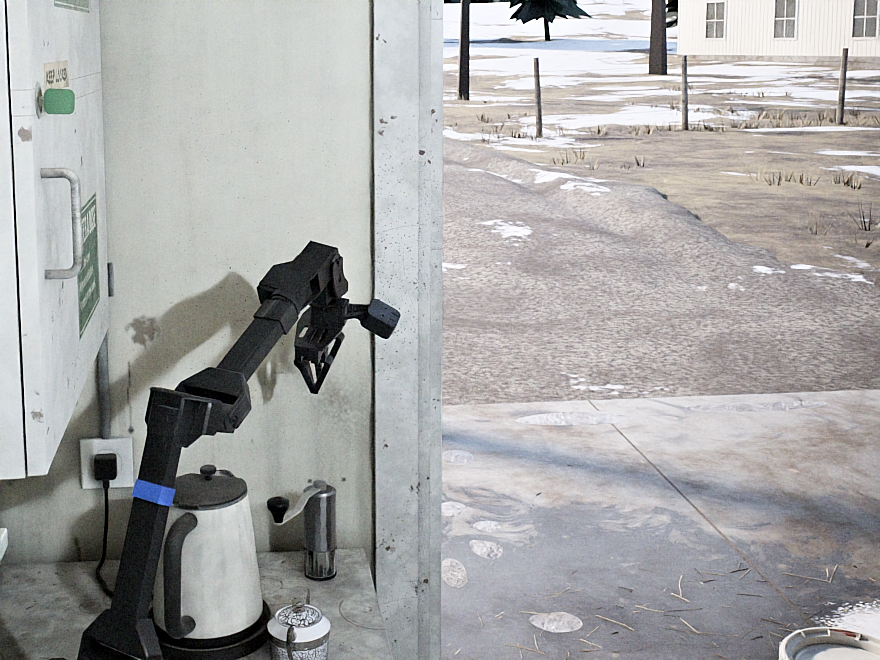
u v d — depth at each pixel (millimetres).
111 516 1845
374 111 1784
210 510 1523
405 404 1848
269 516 1869
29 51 1025
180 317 1814
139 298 1804
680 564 3708
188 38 1760
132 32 1751
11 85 1023
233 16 1762
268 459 1857
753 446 4768
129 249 1793
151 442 1318
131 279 1799
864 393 5459
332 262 1547
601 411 5230
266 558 1830
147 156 1777
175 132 1776
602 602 3464
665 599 3479
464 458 4652
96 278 1487
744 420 5091
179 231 1797
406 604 1892
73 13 1321
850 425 5014
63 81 1227
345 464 1870
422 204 1825
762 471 4494
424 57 1796
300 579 1758
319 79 1786
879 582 3575
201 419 1312
